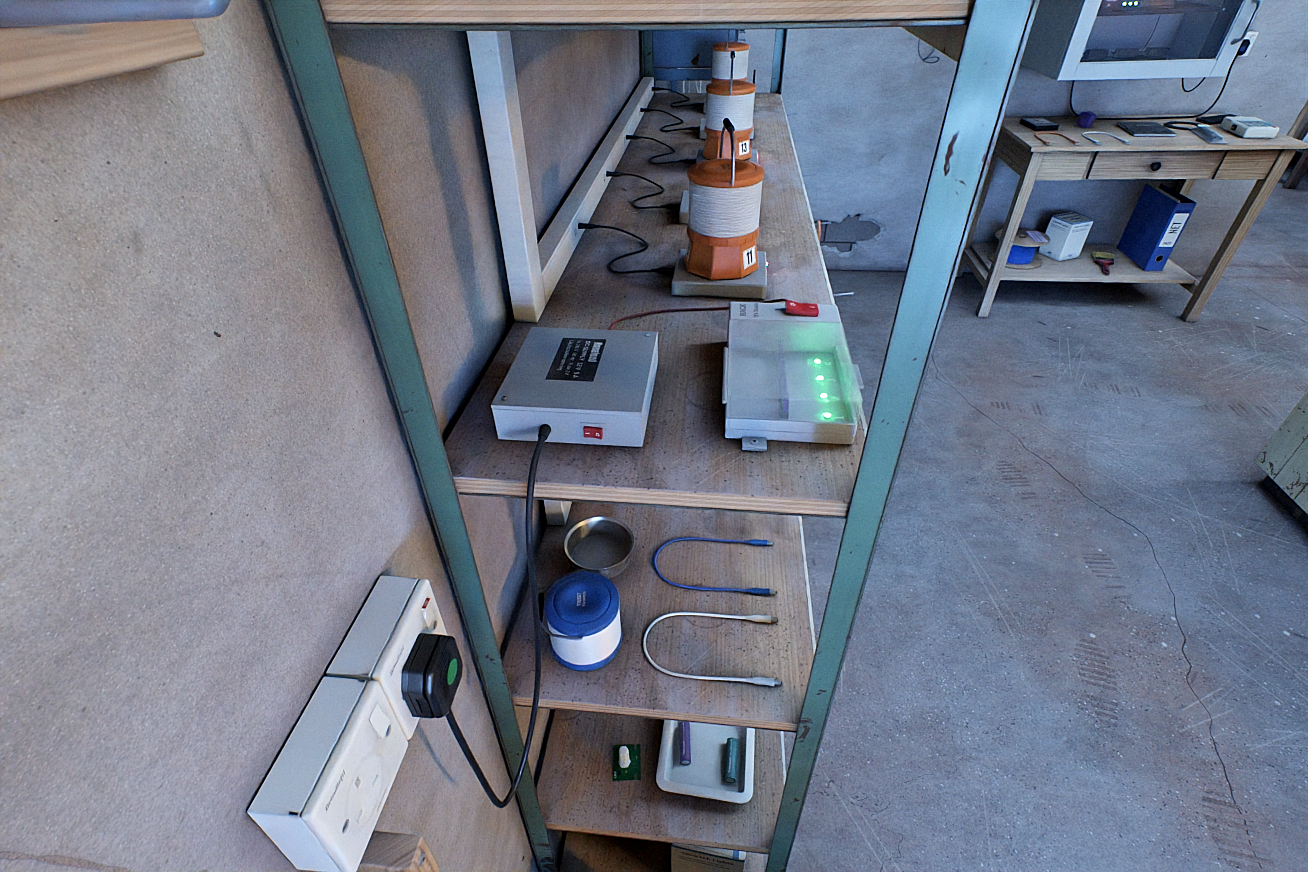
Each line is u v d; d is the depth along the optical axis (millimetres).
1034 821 1397
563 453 585
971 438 2428
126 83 282
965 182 369
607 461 575
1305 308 3170
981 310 3157
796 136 3260
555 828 996
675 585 899
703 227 792
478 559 733
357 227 425
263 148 363
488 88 629
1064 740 1531
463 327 654
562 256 886
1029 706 1597
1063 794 1439
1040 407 2577
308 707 426
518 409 575
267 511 381
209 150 326
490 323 733
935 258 397
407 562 561
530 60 833
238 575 362
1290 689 1631
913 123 3173
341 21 358
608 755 1066
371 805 439
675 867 1162
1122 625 1776
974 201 374
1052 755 1504
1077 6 2515
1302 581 1890
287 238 386
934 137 3201
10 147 240
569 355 641
